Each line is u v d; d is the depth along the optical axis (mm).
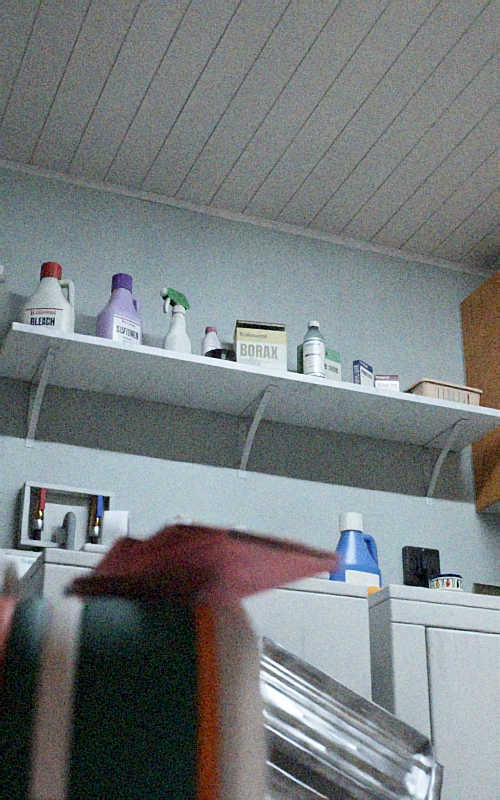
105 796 662
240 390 3207
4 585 819
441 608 2450
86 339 2949
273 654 2275
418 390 3410
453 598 2470
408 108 3169
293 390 3207
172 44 2941
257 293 3566
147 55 2978
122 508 3125
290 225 3693
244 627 756
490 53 2970
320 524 3341
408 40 2927
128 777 668
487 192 3532
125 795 664
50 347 2964
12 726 673
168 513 3171
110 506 3060
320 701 2161
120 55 2978
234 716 694
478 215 3646
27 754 668
